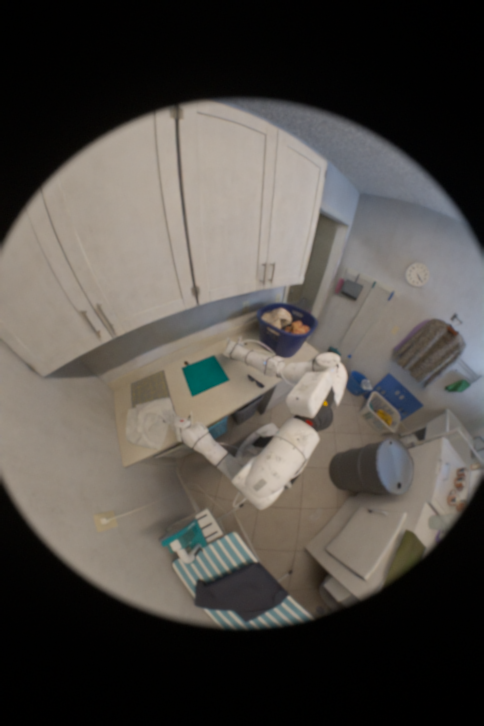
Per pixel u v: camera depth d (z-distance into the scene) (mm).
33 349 229
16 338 167
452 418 662
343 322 1814
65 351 320
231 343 810
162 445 657
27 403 197
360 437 1422
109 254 265
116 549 187
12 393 149
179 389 904
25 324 180
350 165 387
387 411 1516
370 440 1375
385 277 1059
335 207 791
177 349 1031
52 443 240
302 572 524
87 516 199
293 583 453
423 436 1079
